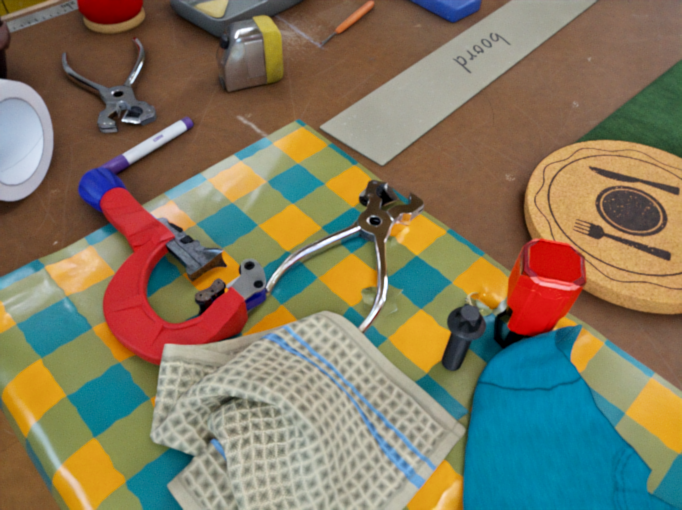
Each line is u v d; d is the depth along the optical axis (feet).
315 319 1.395
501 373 1.333
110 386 1.331
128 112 1.997
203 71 2.208
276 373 1.225
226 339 1.443
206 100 2.089
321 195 1.785
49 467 1.233
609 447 1.274
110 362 1.372
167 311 1.492
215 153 1.902
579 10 2.592
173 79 2.168
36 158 1.768
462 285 1.575
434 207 1.769
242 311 1.414
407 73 2.225
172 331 1.375
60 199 1.745
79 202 1.740
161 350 1.334
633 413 1.346
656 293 1.497
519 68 2.285
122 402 1.308
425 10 2.567
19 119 1.745
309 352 1.355
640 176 1.774
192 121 2.008
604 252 1.582
